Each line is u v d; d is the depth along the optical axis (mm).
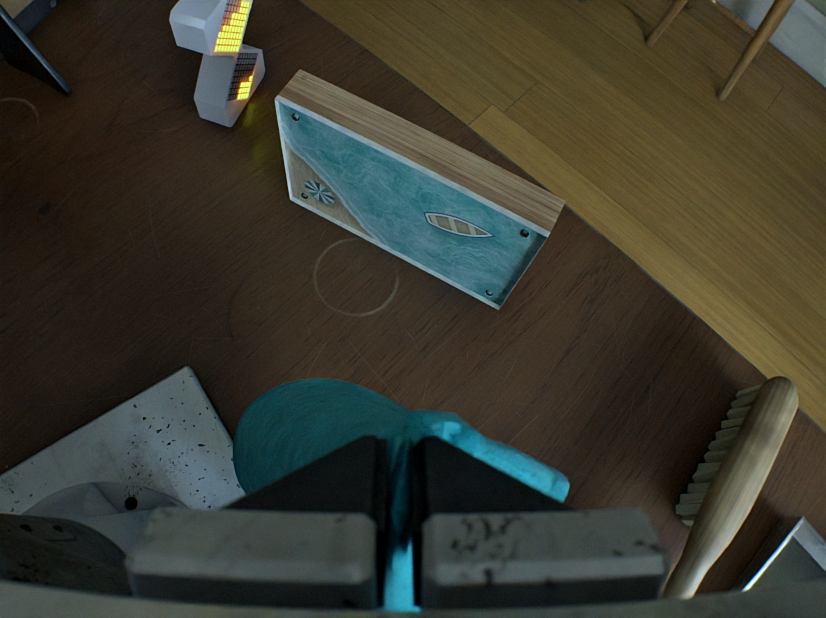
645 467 345
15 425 313
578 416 352
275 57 426
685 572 284
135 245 361
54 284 346
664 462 347
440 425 109
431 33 1436
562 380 359
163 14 432
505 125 1355
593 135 1373
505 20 1482
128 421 311
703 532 293
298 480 91
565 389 357
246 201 381
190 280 357
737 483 303
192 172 384
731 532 294
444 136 415
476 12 1481
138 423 311
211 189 381
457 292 373
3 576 126
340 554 69
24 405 318
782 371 1205
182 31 319
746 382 372
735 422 345
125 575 150
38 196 366
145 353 338
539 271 384
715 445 346
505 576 67
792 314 1259
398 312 364
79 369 330
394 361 353
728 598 60
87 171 377
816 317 1264
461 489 89
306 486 89
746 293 1265
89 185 373
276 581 66
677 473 345
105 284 350
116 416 311
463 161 289
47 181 371
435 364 355
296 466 148
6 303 338
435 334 361
